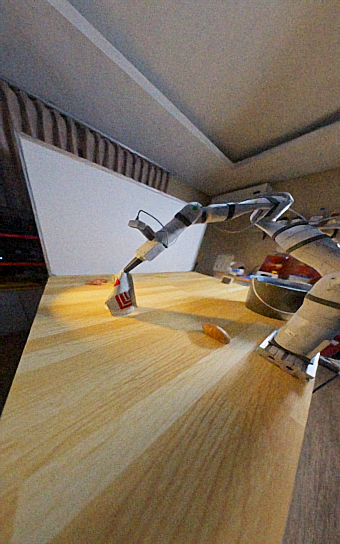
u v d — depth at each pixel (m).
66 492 0.153
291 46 0.684
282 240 0.415
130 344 0.387
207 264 2.623
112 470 0.171
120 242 1.106
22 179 1.046
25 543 0.126
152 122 1.026
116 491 0.157
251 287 0.718
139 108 0.932
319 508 0.489
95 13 0.651
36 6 0.559
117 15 0.649
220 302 0.798
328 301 0.310
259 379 0.322
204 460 0.187
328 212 1.359
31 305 1.117
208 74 0.828
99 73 0.761
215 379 0.309
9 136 0.955
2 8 0.574
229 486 0.169
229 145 1.349
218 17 0.624
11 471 0.162
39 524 0.134
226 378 0.315
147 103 0.893
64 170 0.739
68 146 1.119
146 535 0.135
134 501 0.152
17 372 0.276
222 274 1.788
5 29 0.633
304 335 0.353
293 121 1.049
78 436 0.197
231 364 0.356
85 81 0.807
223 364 0.354
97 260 1.073
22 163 0.640
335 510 0.488
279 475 0.182
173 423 0.223
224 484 0.170
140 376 0.297
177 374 0.311
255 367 0.356
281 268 1.717
